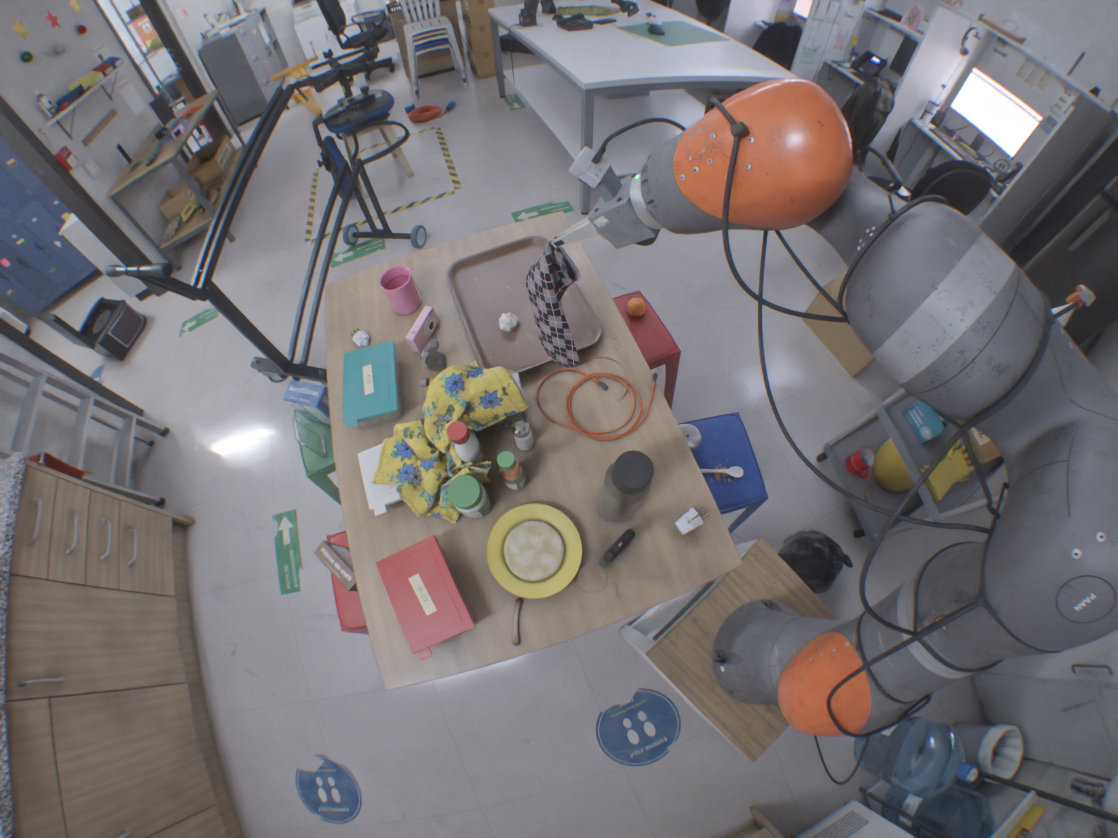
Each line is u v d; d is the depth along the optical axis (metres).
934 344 0.207
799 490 1.489
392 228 2.147
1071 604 0.126
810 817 0.925
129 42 2.390
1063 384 0.172
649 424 0.819
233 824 0.822
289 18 3.322
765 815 0.952
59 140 1.023
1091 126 0.825
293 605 1.294
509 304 0.946
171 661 0.963
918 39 1.552
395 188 2.326
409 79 3.224
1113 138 0.940
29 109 0.800
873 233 0.237
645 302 1.317
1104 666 0.541
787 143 0.238
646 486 0.555
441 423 0.718
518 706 1.177
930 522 0.278
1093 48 1.059
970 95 1.391
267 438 1.594
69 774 0.408
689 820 0.970
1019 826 0.419
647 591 0.682
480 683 1.210
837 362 1.746
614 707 1.174
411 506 0.716
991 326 0.175
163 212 1.957
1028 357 0.169
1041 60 0.923
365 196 2.288
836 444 1.411
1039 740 0.697
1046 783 0.585
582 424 0.820
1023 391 0.183
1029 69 1.040
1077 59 1.201
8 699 0.361
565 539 0.710
